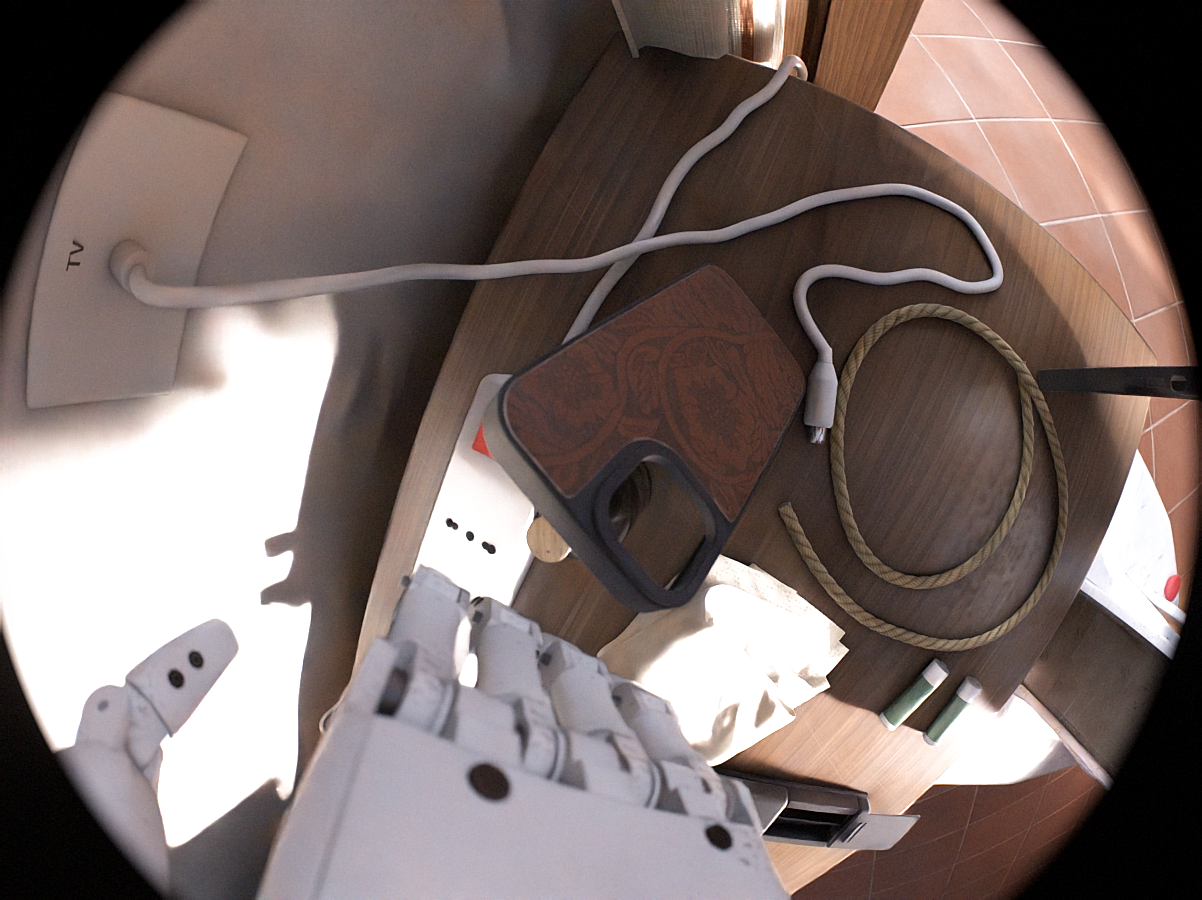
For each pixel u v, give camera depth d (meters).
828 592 0.215
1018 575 0.185
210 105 0.095
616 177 0.220
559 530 0.115
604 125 0.217
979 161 0.538
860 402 0.204
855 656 0.219
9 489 0.069
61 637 0.102
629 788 0.059
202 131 0.095
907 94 0.556
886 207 0.184
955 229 0.174
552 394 0.118
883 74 0.306
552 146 0.226
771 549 0.226
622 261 0.217
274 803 0.366
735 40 0.191
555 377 0.120
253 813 0.322
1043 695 0.234
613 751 0.069
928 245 0.181
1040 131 0.454
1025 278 0.163
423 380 0.358
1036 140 0.466
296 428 0.248
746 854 0.053
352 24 0.122
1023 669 0.185
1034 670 0.256
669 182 0.207
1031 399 0.173
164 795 0.181
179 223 0.111
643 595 0.110
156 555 0.168
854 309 0.199
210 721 0.238
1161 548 0.241
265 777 0.336
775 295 0.209
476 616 0.110
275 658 0.309
